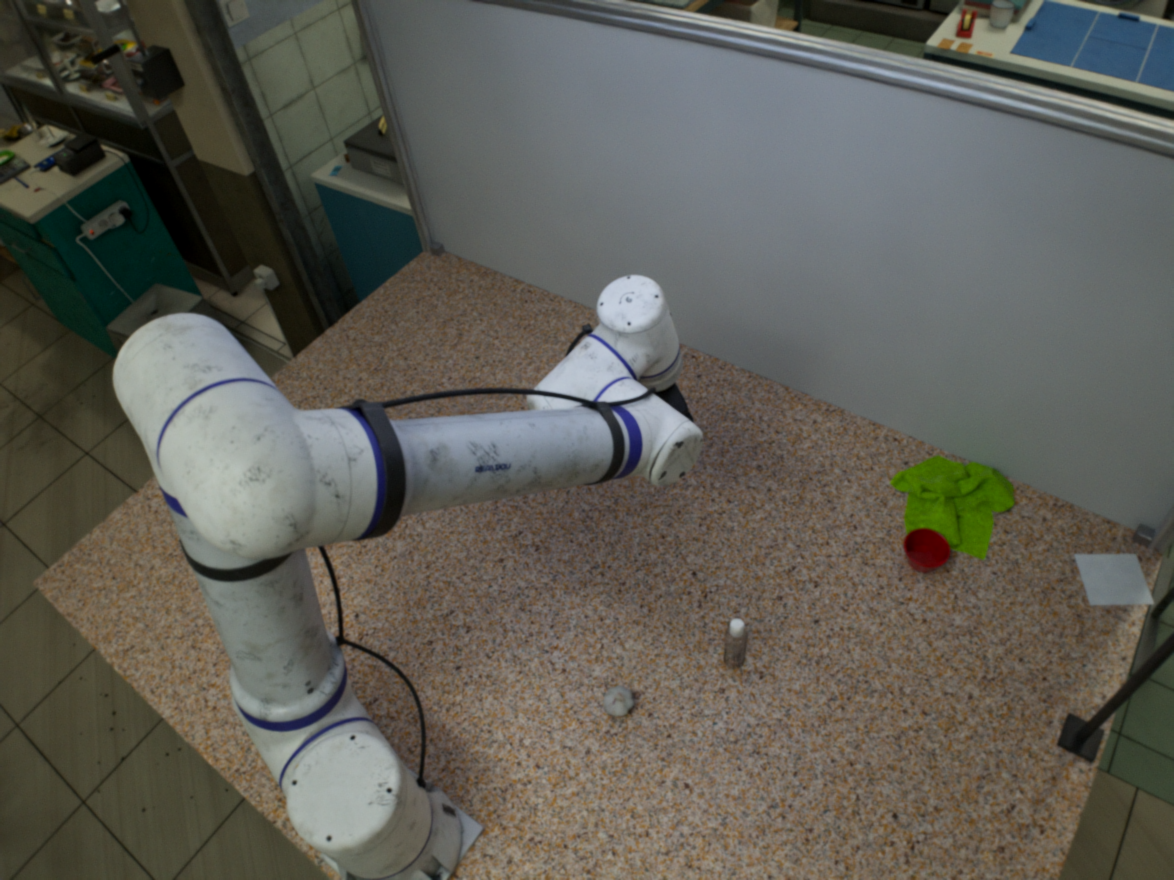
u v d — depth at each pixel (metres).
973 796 1.225
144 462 3.074
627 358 1.194
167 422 0.718
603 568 1.569
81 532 2.878
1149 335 1.228
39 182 2.886
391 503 0.766
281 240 2.742
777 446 1.718
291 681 1.044
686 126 1.511
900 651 1.396
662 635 1.466
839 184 1.399
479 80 1.749
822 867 1.186
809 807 1.246
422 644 1.502
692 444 1.118
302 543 0.724
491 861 1.242
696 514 1.628
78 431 3.228
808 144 1.382
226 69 2.321
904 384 1.613
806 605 1.474
